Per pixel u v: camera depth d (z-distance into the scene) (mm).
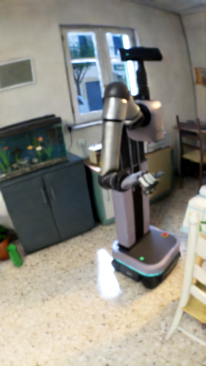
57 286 1411
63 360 801
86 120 2120
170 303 1117
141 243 1411
